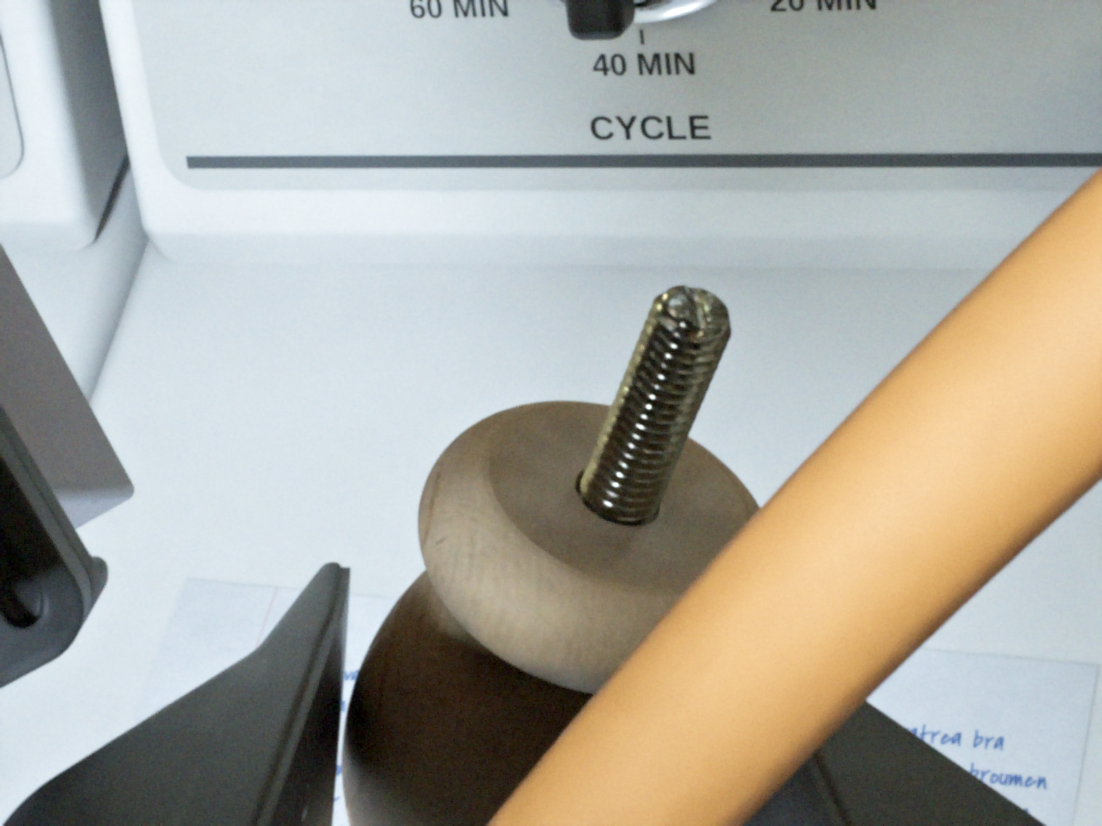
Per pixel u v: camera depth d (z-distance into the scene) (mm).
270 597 636
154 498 662
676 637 81
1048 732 568
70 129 694
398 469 649
